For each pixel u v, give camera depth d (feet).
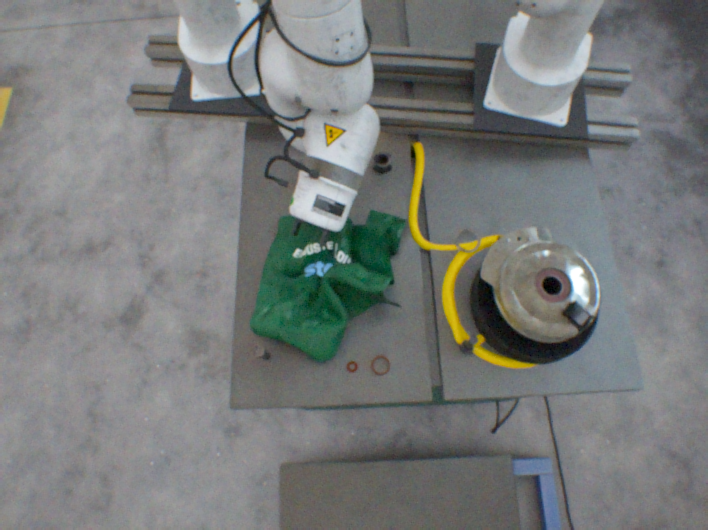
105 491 4.126
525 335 1.883
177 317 4.671
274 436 4.257
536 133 2.276
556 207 2.302
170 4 6.180
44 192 5.221
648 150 5.191
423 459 3.779
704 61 5.615
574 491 4.025
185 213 5.073
